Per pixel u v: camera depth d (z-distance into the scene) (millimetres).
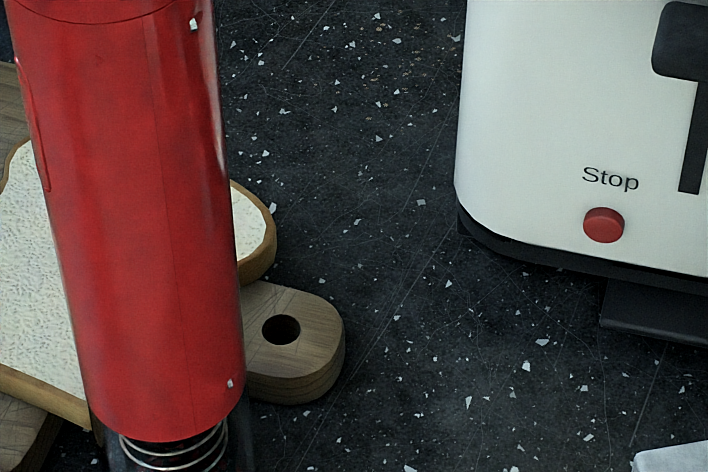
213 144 458
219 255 487
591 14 554
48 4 405
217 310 501
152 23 411
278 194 701
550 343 652
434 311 662
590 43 562
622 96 575
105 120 430
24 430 607
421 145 718
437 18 767
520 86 584
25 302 627
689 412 632
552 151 601
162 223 461
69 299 500
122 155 439
